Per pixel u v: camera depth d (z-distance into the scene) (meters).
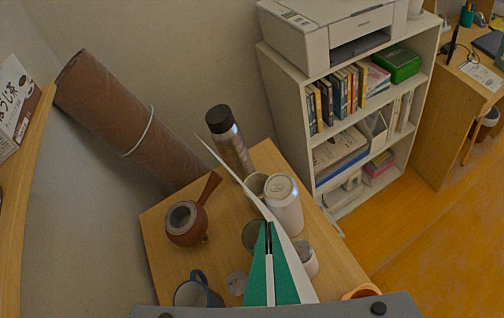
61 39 0.558
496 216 1.269
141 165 0.710
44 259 0.299
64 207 0.408
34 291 0.251
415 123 1.239
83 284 0.364
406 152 1.423
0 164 0.231
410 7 0.788
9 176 0.209
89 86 0.497
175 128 0.967
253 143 1.229
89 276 0.392
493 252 1.168
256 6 0.804
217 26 0.790
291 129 0.975
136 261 0.603
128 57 0.708
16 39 0.386
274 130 1.240
